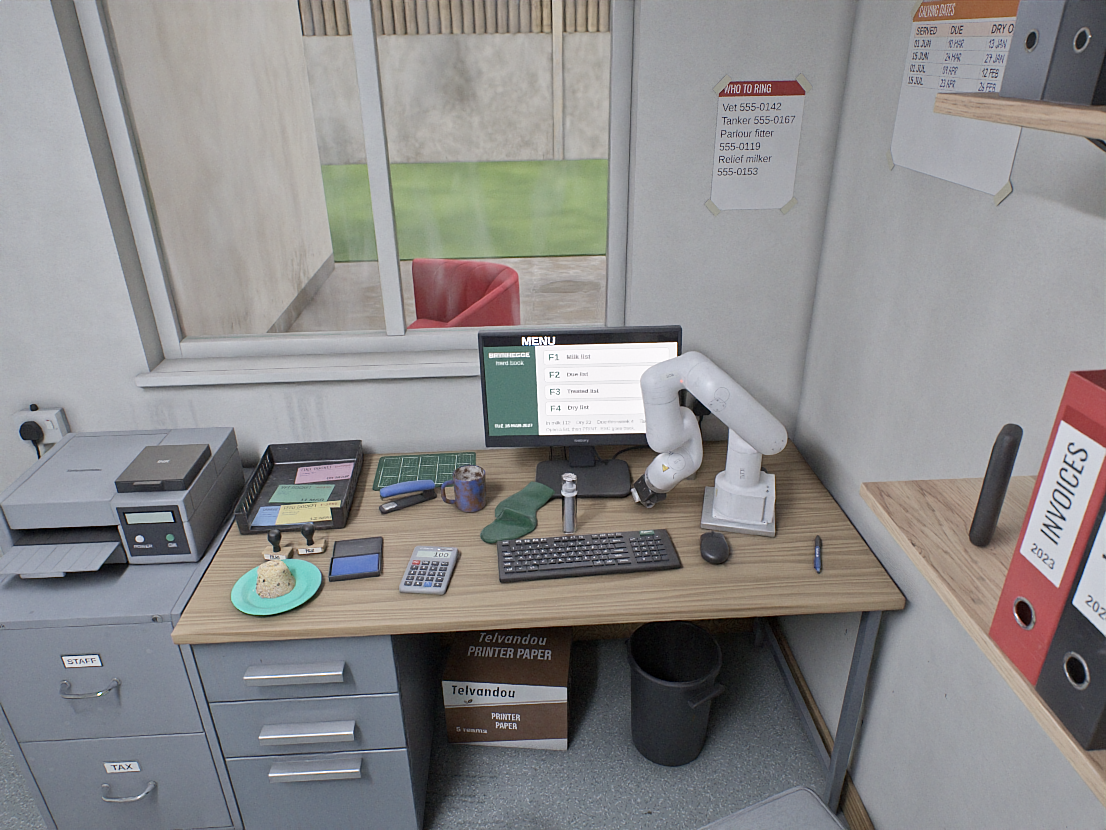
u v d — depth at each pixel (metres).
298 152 5.724
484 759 2.110
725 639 2.520
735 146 1.868
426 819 1.949
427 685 2.094
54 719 1.723
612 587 1.623
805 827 1.424
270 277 4.959
